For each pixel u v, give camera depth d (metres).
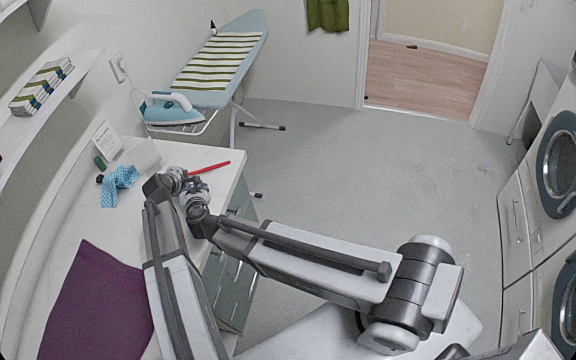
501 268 1.523
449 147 2.152
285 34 2.077
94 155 1.079
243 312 1.362
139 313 0.722
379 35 3.117
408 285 0.378
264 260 0.521
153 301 0.436
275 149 2.263
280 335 0.512
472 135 2.211
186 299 0.435
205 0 1.699
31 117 0.592
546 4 1.175
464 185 1.934
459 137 2.207
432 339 0.467
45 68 0.668
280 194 2.024
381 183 2.011
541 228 1.151
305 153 2.218
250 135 2.371
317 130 2.348
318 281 0.452
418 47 3.060
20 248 0.715
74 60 0.750
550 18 1.235
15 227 0.697
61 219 0.917
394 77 2.713
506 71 1.738
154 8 1.262
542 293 0.978
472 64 2.853
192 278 0.481
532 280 1.118
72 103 0.927
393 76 2.723
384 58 2.922
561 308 0.740
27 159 0.746
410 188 1.965
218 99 1.283
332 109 2.482
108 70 1.086
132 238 0.879
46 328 0.657
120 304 0.737
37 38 0.670
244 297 1.350
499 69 1.738
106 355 0.633
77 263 0.817
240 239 0.589
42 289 0.753
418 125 2.312
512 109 1.962
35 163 0.787
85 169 1.036
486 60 2.866
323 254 0.452
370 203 1.926
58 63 0.660
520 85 1.769
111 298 0.748
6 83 0.592
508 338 1.138
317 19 1.897
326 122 2.394
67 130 0.927
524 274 1.217
